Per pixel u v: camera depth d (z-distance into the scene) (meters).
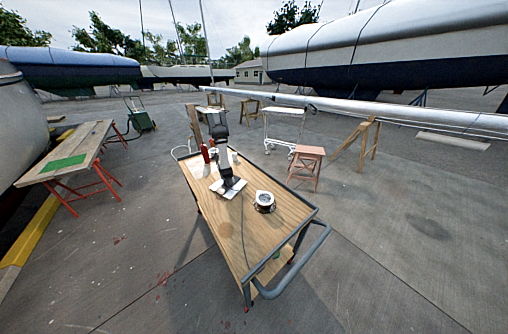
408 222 1.488
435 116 1.610
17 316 0.940
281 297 0.999
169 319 0.917
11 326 0.902
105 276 1.124
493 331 0.852
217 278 1.100
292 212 0.710
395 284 1.051
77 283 1.088
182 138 3.687
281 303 0.973
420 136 1.776
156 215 1.618
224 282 1.078
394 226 1.452
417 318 0.903
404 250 1.252
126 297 1.013
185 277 1.109
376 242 1.316
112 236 1.410
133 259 1.226
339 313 0.927
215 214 0.707
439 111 1.591
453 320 0.898
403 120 1.812
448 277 1.081
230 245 0.575
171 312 0.944
